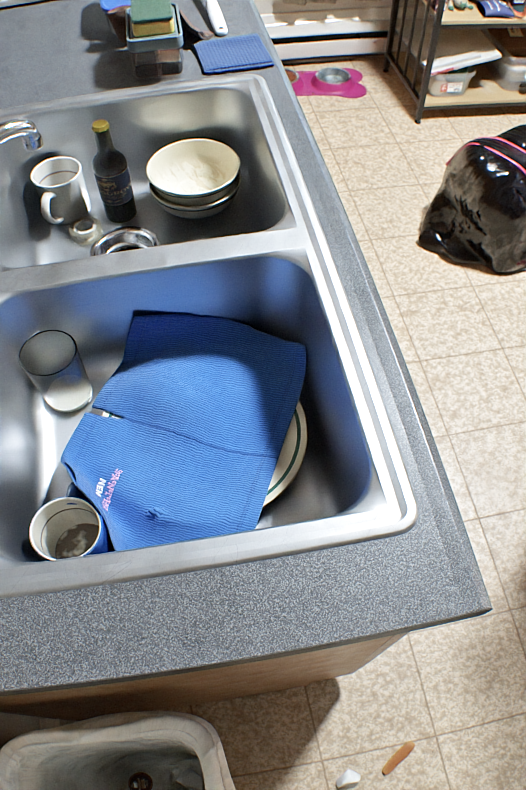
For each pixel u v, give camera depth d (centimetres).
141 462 83.0
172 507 79.1
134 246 110.5
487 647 141.9
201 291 85.3
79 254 106.1
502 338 186.5
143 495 79.9
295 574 61.0
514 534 155.9
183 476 82.7
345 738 132.3
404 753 129.3
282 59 259.8
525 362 182.1
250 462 83.5
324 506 82.6
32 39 112.5
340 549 62.2
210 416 86.1
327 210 85.9
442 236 201.0
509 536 155.7
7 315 80.1
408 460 67.0
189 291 84.9
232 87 101.2
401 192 218.6
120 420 85.8
